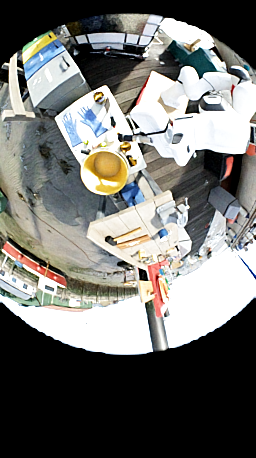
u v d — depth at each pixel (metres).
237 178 1.395
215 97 0.100
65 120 0.552
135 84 0.812
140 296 0.544
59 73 0.238
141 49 0.365
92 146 0.649
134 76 0.746
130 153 0.735
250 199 0.889
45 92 0.288
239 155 1.153
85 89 0.512
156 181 1.477
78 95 0.549
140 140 0.290
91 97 0.504
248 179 0.926
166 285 1.141
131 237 0.723
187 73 0.231
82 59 0.486
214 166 1.149
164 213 0.566
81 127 0.606
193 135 0.151
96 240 0.585
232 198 1.202
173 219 0.527
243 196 1.142
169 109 0.640
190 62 0.389
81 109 0.533
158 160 1.323
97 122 0.598
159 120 0.182
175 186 1.555
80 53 0.359
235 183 1.530
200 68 0.369
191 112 0.991
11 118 0.195
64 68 0.224
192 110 0.974
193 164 1.389
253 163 0.702
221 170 0.984
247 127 0.056
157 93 0.569
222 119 0.091
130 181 1.149
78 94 0.534
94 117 0.576
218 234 6.155
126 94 0.881
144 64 0.630
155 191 0.667
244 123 0.058
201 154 1.312
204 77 0.177
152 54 0.502
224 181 2.270
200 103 0.140
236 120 0.070
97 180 0.679
